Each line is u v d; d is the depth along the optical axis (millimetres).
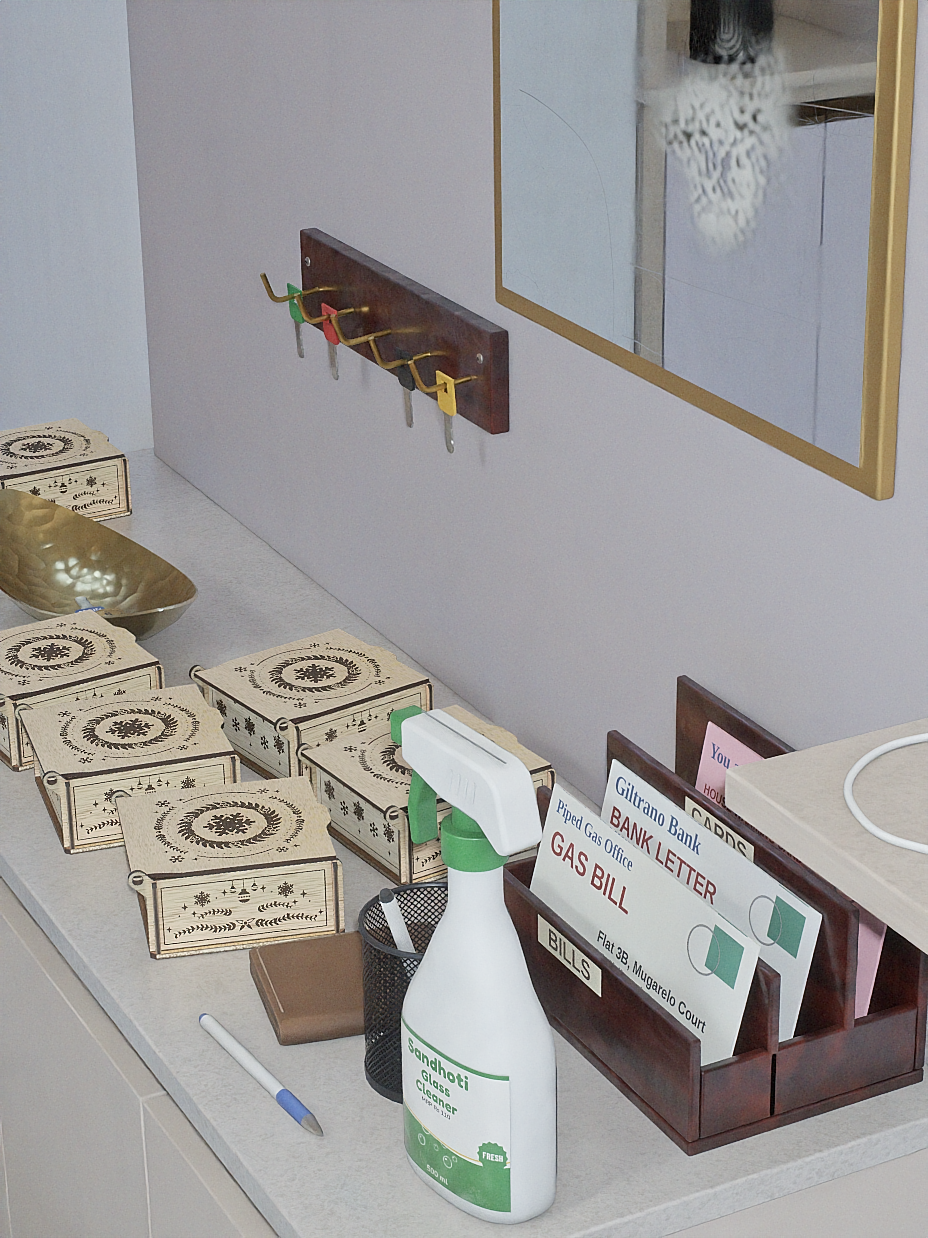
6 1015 1826
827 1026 1453
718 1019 1434
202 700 1820
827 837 1200
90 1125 1690
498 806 1281
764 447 1519
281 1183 1402
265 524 2221
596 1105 1464
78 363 2633
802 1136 1434
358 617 2085
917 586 1413
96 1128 1679
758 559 1548
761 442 1521
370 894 1683
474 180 1771
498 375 1774
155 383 2392
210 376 2268
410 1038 1370
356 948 1587
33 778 1838
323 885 1621
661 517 1638
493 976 1326
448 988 1342
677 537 1625
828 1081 1445
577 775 1805
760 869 1482
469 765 1291
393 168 1876
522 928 1545
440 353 1833
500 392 1780
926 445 1381
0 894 1810
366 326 1932
